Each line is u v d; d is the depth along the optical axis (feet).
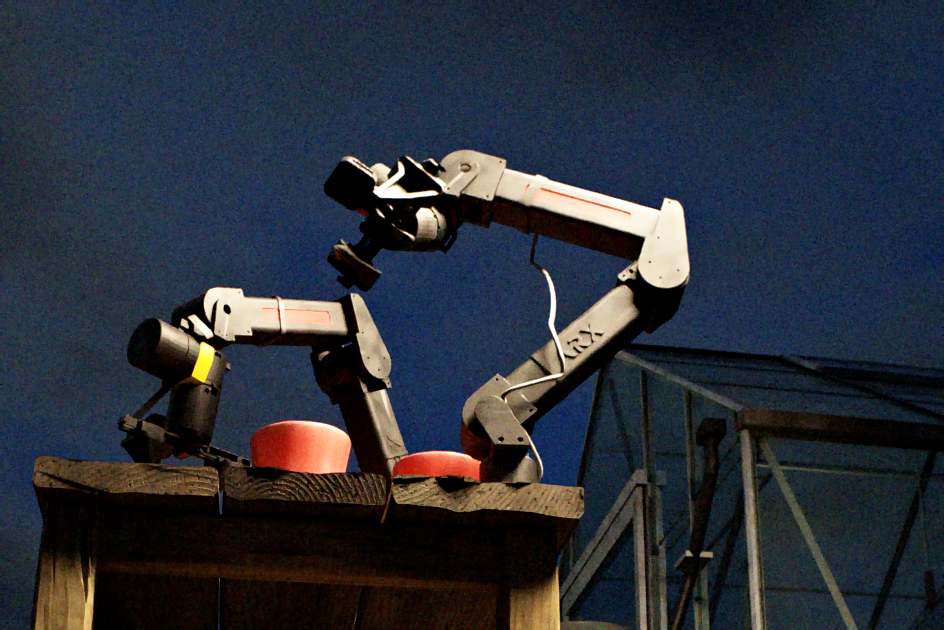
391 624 6.198
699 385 13.058
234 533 5.061
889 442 11.835
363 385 6.567
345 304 6.577
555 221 5.689
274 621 6.199
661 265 5.526
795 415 11.686
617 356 16.151
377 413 6.609
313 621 6.187
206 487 4.985
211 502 5.031
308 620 6.176
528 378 5.446
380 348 6.627
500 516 5.083
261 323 6.187
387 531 5.111
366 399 6.589
